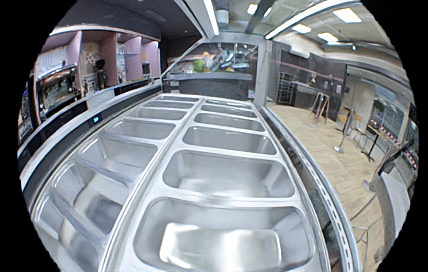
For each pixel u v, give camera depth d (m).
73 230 0.116
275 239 0.256
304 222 0.200
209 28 0.526
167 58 3.884
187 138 0.482
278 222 0.266
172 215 0.265
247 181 0.420
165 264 0.168
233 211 0.240
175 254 0.206
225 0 0.272
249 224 0.271
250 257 0.216
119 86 1.467
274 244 0.243
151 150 0.378
